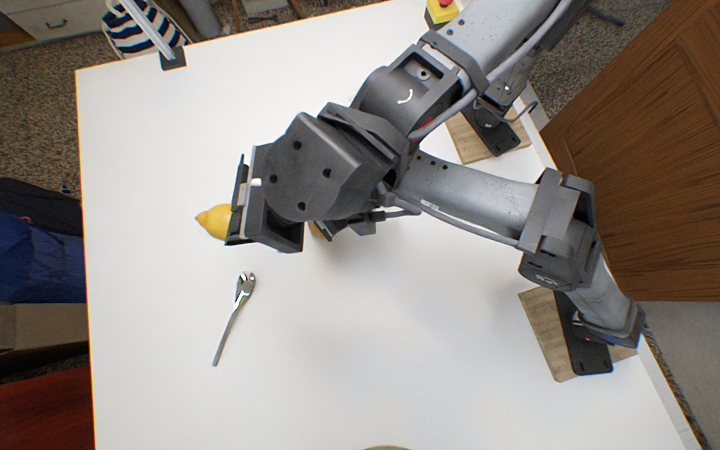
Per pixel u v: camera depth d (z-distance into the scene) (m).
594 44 1.877
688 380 1.240
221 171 0.686
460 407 0.563
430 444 0.546
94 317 0.596
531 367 0.584
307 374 0.574
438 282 0.625
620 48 1.872
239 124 0.719
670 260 1.017
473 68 0.233
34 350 0.881
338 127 0.240
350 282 0.623
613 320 0.414
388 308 0.610
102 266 0.623
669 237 1.009
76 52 1.798
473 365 0.583
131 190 0.670
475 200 0.311
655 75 0.982
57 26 1.664
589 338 0.538
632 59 1.041
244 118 0.724
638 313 0.458
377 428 0.552
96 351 0.579
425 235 0.652
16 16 1.596
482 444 0.548
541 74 1.808
